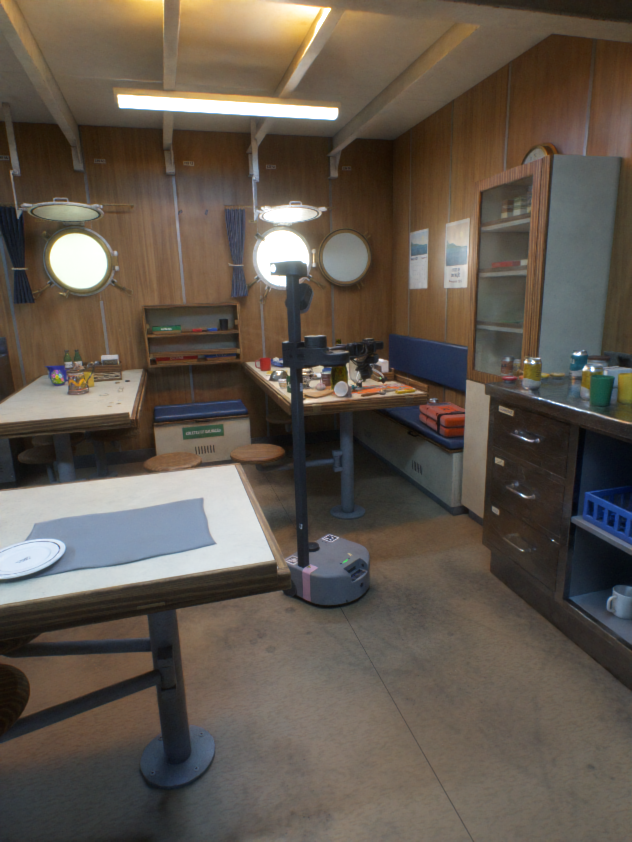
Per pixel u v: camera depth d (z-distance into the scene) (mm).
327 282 4351
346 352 1986
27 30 2259
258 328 4285
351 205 4260
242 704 1723
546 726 1602
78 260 3775
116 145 3719
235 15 2261
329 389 3005
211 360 4050
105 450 4178
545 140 2613
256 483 3706
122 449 4212
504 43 2599
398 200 4242
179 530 1270
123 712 1704
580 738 1556
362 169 4218
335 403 2680
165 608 1014
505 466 2195
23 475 3951
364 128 3437
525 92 2717
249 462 2793
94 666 1920
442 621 2118
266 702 1728
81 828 1336
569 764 1473
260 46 2553
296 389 2054
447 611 2183
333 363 1960
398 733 1593
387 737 1580
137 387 3266
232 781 1452
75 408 2704
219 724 1646
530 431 2019
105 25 2312
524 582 2227
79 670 1902
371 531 2921
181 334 3902
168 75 2513
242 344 4279
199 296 4104
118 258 3887
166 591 992
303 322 4374
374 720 1643
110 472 3991
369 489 3533
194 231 3986
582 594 1957
